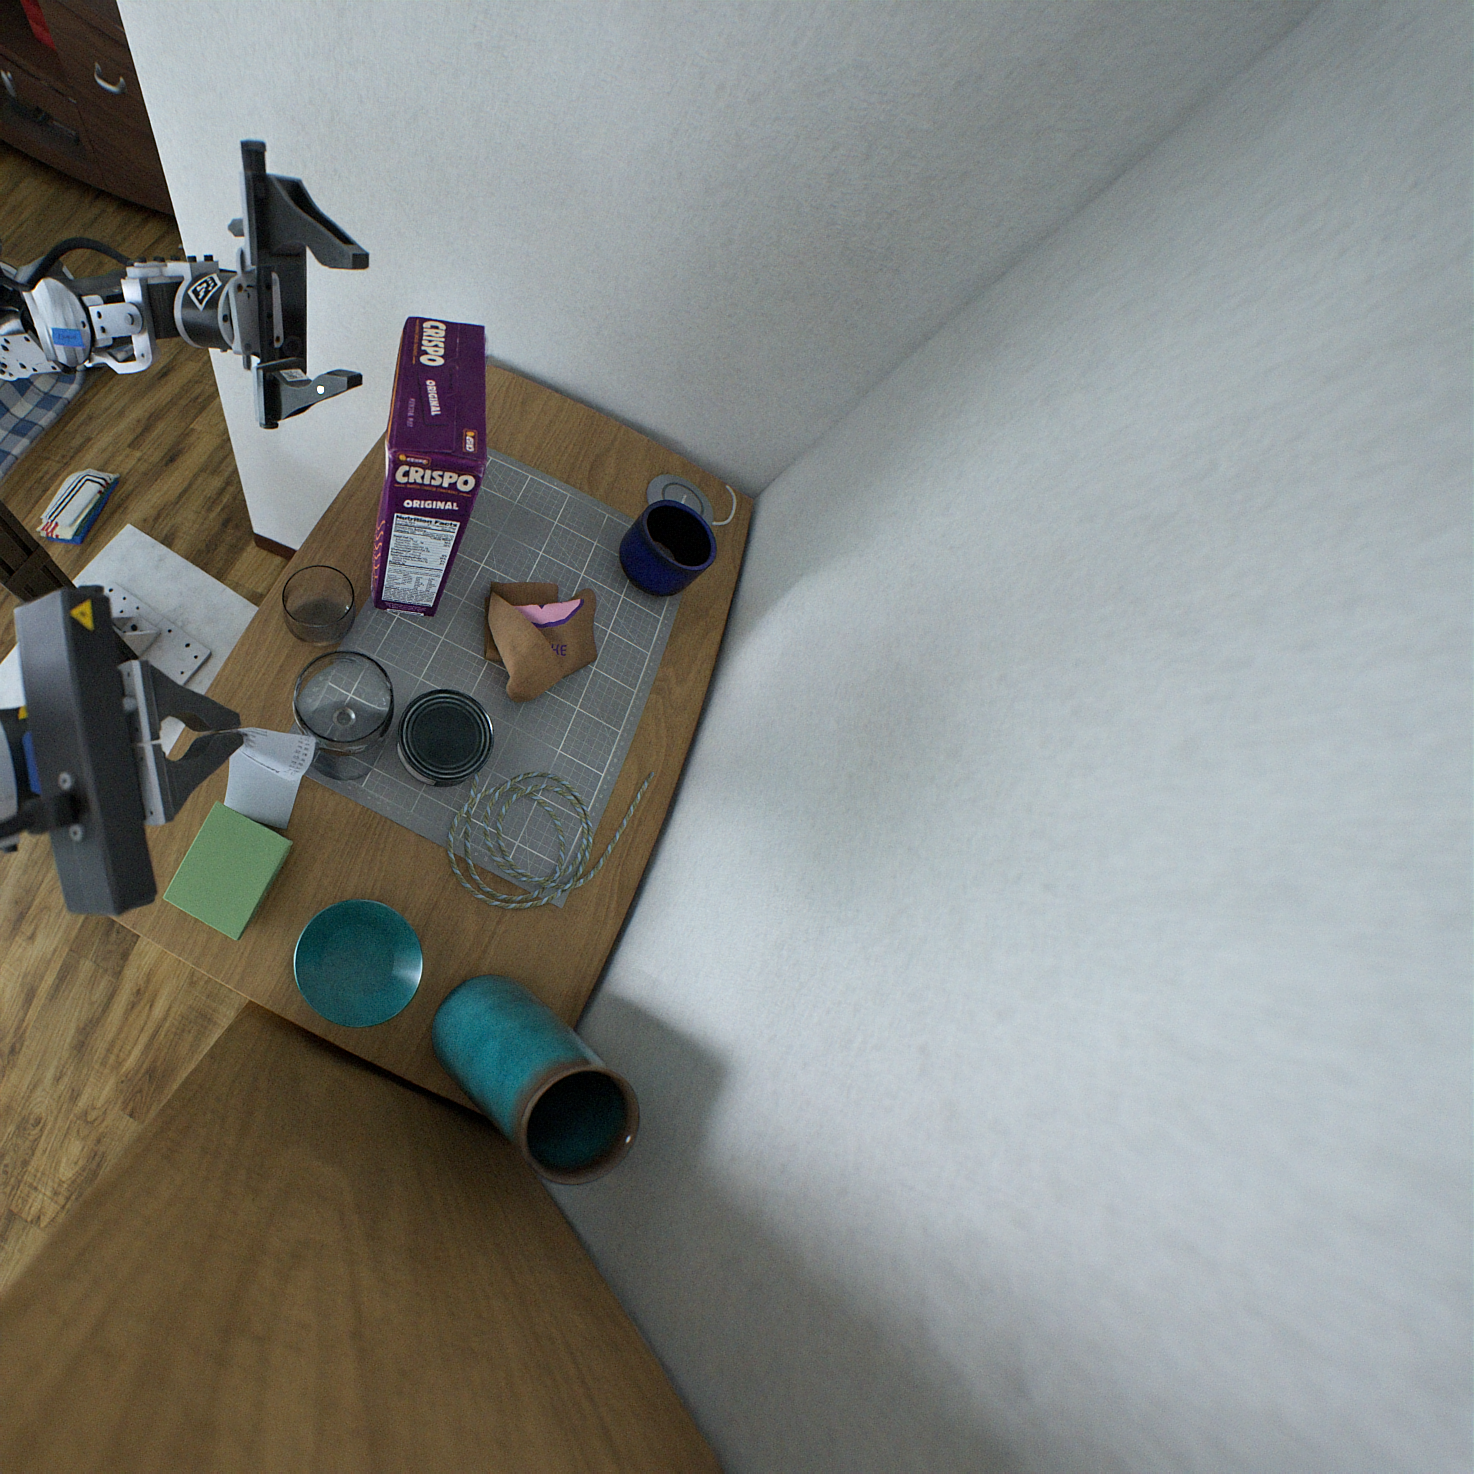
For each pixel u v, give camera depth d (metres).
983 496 0.251
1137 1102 0.127
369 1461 0.108
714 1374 0.177
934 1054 0.164
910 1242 0.147
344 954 0.450
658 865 0.468
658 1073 0.321
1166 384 0.212
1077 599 0.191
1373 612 0.142
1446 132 0.199
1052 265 0.305
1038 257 0.319
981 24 0.287
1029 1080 0.141
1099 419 0.224
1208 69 0.284
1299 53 0.263
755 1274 0.181
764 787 0.359
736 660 0.483
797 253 0.358
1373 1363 0.105
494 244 0.446
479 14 0.337
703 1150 0.246
